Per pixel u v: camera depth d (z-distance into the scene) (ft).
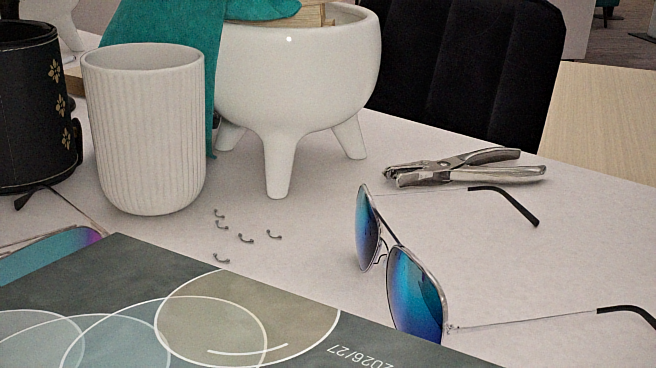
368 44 1.539
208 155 1.732
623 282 1.306
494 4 2.799
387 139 2.001
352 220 1.510
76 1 2.804
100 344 0.851
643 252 1.418
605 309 1.022
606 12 16.877
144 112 1.340
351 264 1.335
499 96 2.741
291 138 1.582
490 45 2.792
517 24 2.673
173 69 1.329
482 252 1.396
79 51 2.867
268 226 1.470
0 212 1.490
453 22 2.974
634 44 15.237
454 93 2.968
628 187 1.731
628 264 1.370
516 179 1.702
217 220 1.468
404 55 3.228
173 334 0.867
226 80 1.500
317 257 1.355
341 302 1.212
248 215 1.516
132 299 0.951
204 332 0.869
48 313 0.923
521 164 1.853
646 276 1.329
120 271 1.028
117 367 0.806
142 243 1.116
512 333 1.144
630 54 14.266
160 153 1.390
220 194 1.612
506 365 1.066
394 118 2.185
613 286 1.291
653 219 1.565
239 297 0.947
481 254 1.388
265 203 1.575
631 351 1.109
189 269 1.028
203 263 1.044
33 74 1.499
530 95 2.595
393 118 2.184
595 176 1.791
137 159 1.385
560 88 6.253
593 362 1.080
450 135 2.052
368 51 1.543
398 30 3.254
